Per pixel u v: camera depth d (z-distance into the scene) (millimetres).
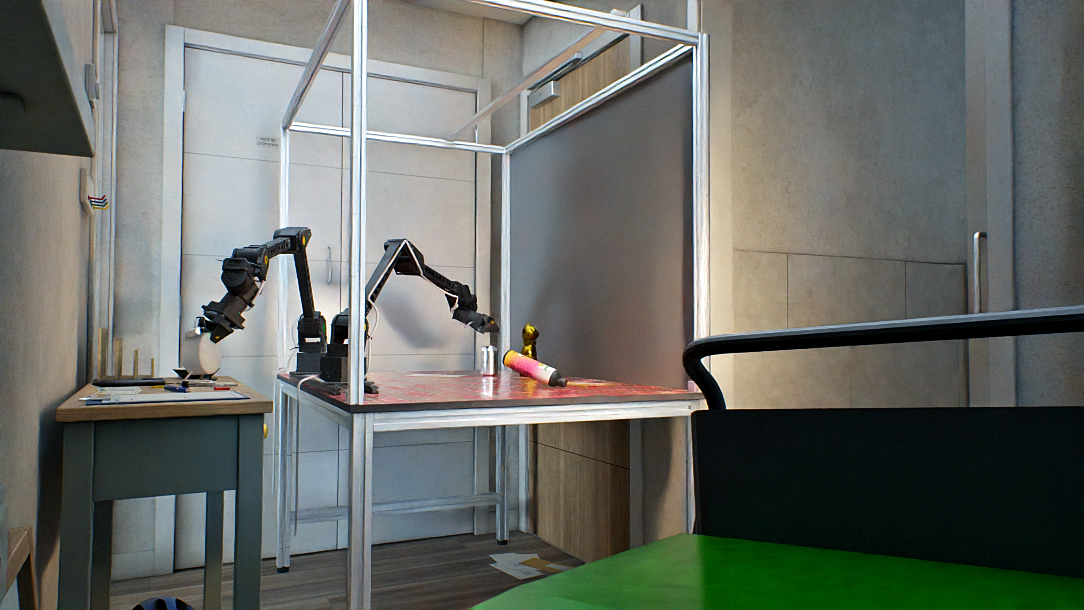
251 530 1296
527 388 2221
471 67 3579
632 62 2799
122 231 2909
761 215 2652
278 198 3169
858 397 2821
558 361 2950
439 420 1796
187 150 3022
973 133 1687
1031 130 1537
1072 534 692
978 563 737
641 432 2711
